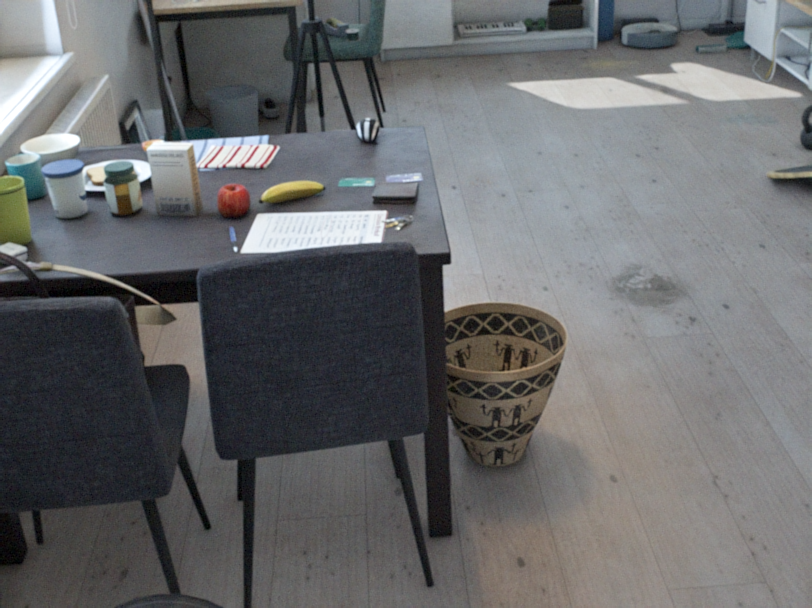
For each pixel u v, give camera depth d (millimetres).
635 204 4357
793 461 2784
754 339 3350
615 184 4562
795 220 4139
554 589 2411
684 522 2592
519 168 4788
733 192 4420
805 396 3051
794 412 2982
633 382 3164
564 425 2985
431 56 6553
